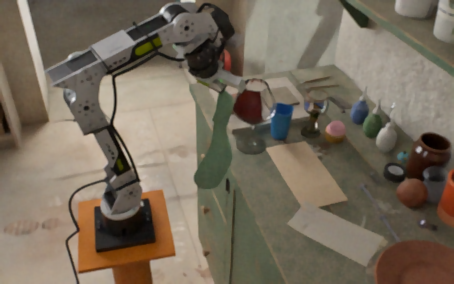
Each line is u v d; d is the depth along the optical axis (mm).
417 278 874
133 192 1037
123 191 1017
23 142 2757
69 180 2502
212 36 928
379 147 1330
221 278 1728
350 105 1535
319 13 3104
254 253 1247
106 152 933
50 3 4563
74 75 807
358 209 1152
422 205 1171
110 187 1018
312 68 1745
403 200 1134
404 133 1422
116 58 827
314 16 3106
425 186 1132
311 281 976
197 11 917
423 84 1321
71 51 3742
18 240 2161
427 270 890
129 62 847
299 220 1111
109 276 2016
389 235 1087
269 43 3120
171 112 3065
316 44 3252
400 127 1457
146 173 2568
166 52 3781
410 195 1119
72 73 809
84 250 1066
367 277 882
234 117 1433
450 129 1249
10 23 2503
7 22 2495
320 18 3131
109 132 911
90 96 843
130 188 1024
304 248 1047
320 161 1300
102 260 1045
